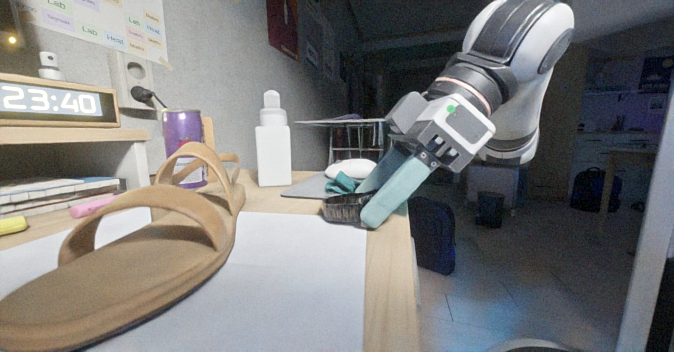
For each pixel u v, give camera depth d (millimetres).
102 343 103
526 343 607
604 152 2603
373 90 3852
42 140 266
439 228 1285
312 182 425
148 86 560
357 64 3312
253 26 999
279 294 133
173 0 650
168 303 116
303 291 135
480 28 211
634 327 419
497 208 1920
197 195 166
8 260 173
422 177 197
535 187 2718
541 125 2612
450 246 1285
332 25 2096
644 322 408
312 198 328
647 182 2535
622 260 1452
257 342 102
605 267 1379
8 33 296
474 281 1262
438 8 2705
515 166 2297
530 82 225
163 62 626
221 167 224
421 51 4124
